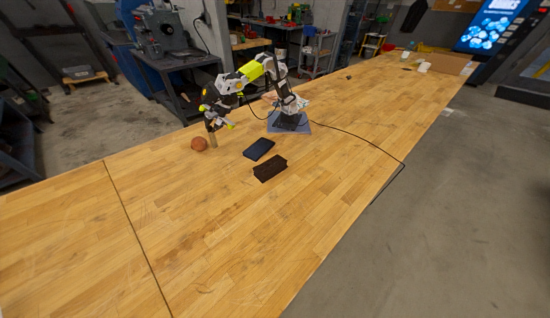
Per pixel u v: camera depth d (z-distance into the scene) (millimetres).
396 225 1390
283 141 908
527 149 2134
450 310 1023
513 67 3395
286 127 963
